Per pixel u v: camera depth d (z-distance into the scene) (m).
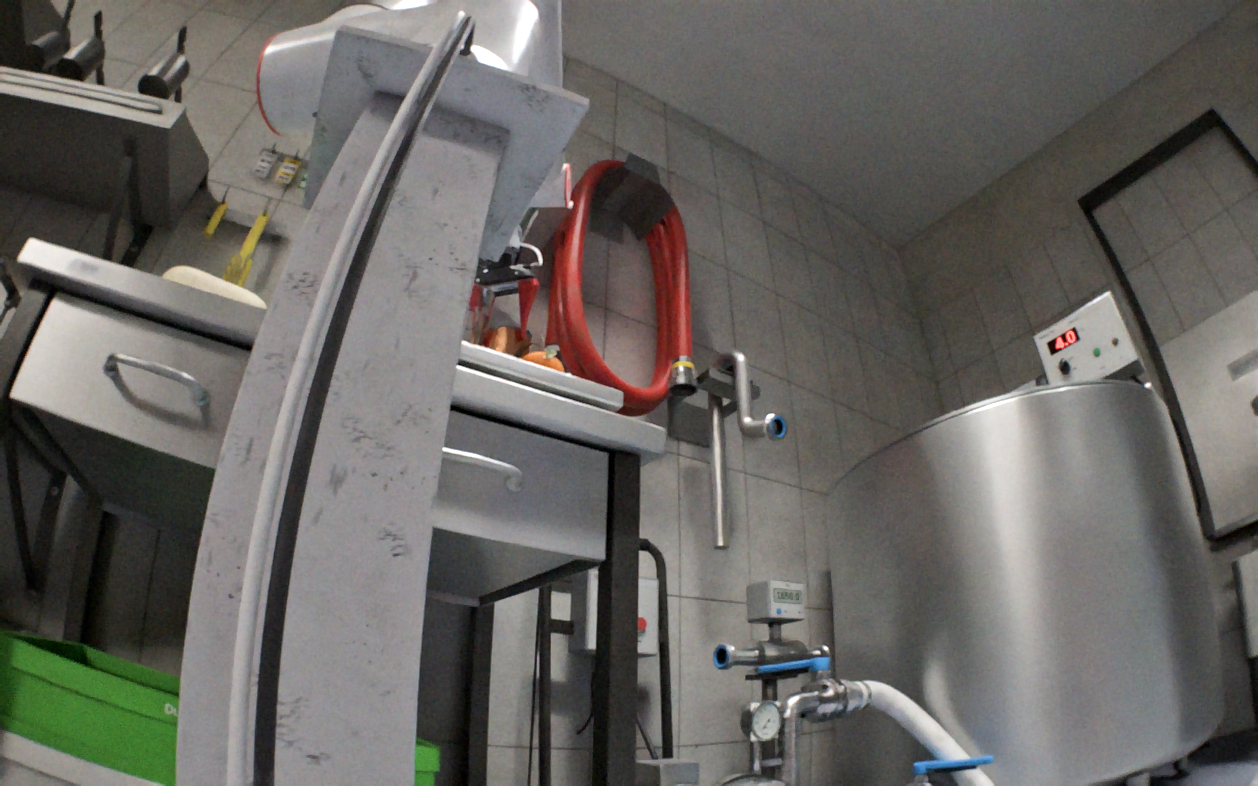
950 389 2.728
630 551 0.767
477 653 1.112
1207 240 1.512
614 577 0.740
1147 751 0.657
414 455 0.259
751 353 2.044
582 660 1.299
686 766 0.951
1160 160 1.704
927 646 1.060
